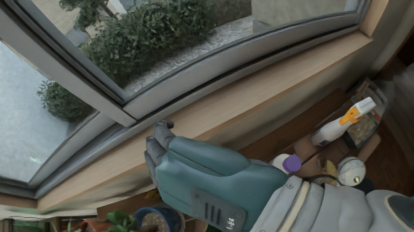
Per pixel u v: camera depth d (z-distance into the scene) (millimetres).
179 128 235
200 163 85
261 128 423
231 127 308
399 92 528
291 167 207
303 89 303
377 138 236
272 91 213
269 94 212
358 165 194
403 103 475
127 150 249
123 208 415
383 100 327
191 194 83
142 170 322
